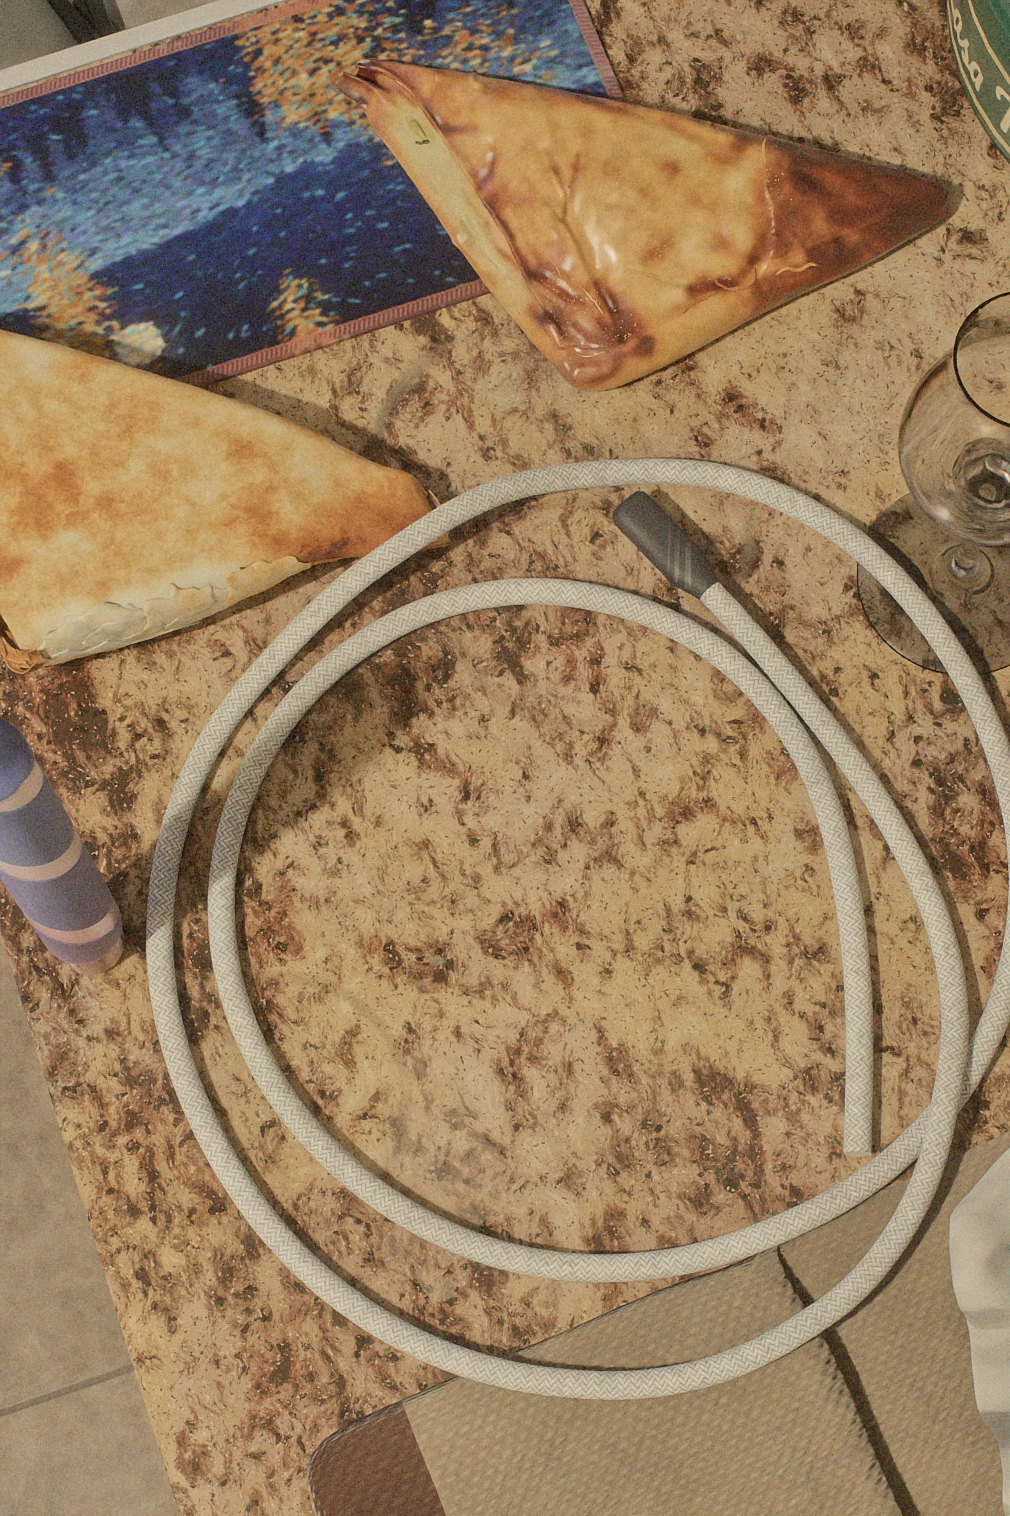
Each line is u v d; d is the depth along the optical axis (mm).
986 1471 784
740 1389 785
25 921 841
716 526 875
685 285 881
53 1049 829
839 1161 813
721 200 881
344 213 910
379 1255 808
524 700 859
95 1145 820
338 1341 801
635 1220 810
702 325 879
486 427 887
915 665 859
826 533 866
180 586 832
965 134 915
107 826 850
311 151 917
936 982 829
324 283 902
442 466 883
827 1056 823
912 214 894
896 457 881
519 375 892
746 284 880
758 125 918
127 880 844
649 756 852
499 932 837
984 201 908
